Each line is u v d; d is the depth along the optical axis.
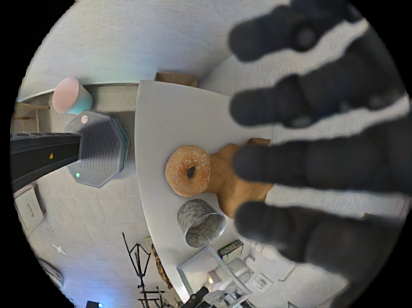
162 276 0.656
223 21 0.244
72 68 0.224
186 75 0.640
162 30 0.266
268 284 0.275
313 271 0.157
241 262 0.301
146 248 0.939
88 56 0.229
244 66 0.407
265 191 0.184
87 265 0.457
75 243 0.437
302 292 0.145
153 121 0.153
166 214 0.183
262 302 0.269
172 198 0.186
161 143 0.165
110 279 0.609
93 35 0.138
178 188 0.162
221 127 0.218
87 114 0.416
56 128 0.369
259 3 0.139
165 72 0.568
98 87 0.552
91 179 0.476
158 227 0.176
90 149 0.461
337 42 0.092
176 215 0.194
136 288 0.820
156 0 0.120
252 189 0.189
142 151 0.151
